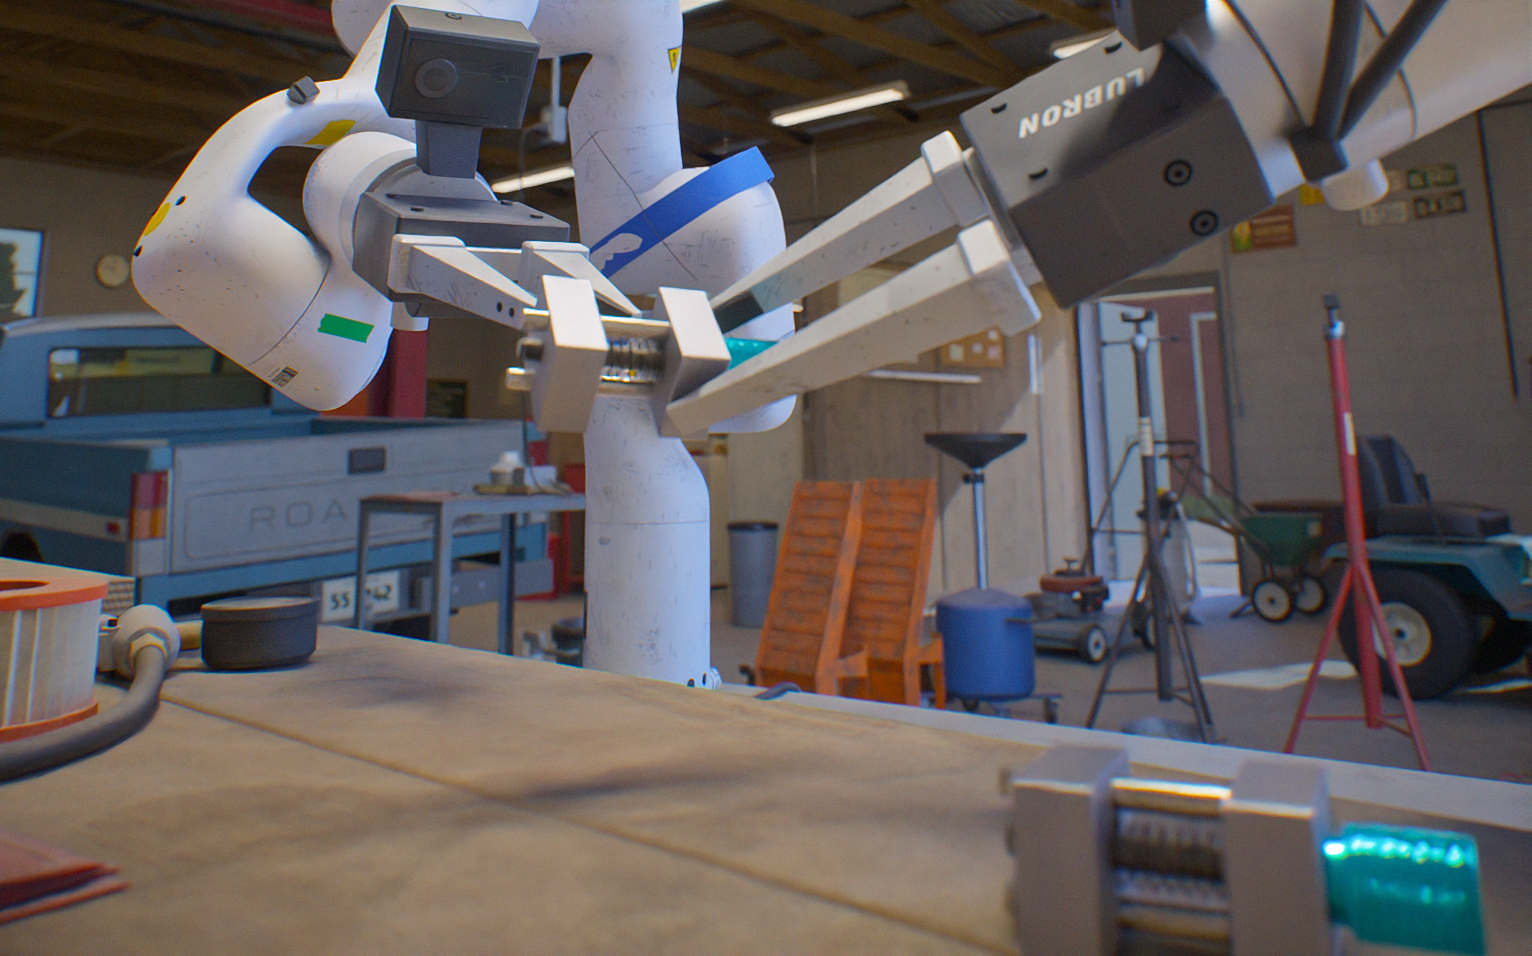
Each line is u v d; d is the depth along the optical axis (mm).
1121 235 374
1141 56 407
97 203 12377
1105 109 390
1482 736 4486
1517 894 295
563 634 3629
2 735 456
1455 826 347
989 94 10960
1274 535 7473
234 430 6262
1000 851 329
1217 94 363
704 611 976
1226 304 9090
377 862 325
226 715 509
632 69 972
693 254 962
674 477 977
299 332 685
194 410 6173
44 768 419
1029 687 4654
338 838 345
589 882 309
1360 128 367
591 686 562
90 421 5839
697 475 1003
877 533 4249
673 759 429
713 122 11351
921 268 392
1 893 288
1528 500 7653
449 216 570
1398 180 8416
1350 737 4486
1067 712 4941
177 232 659
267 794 390
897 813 364
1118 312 10225
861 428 7913
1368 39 357
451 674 595
